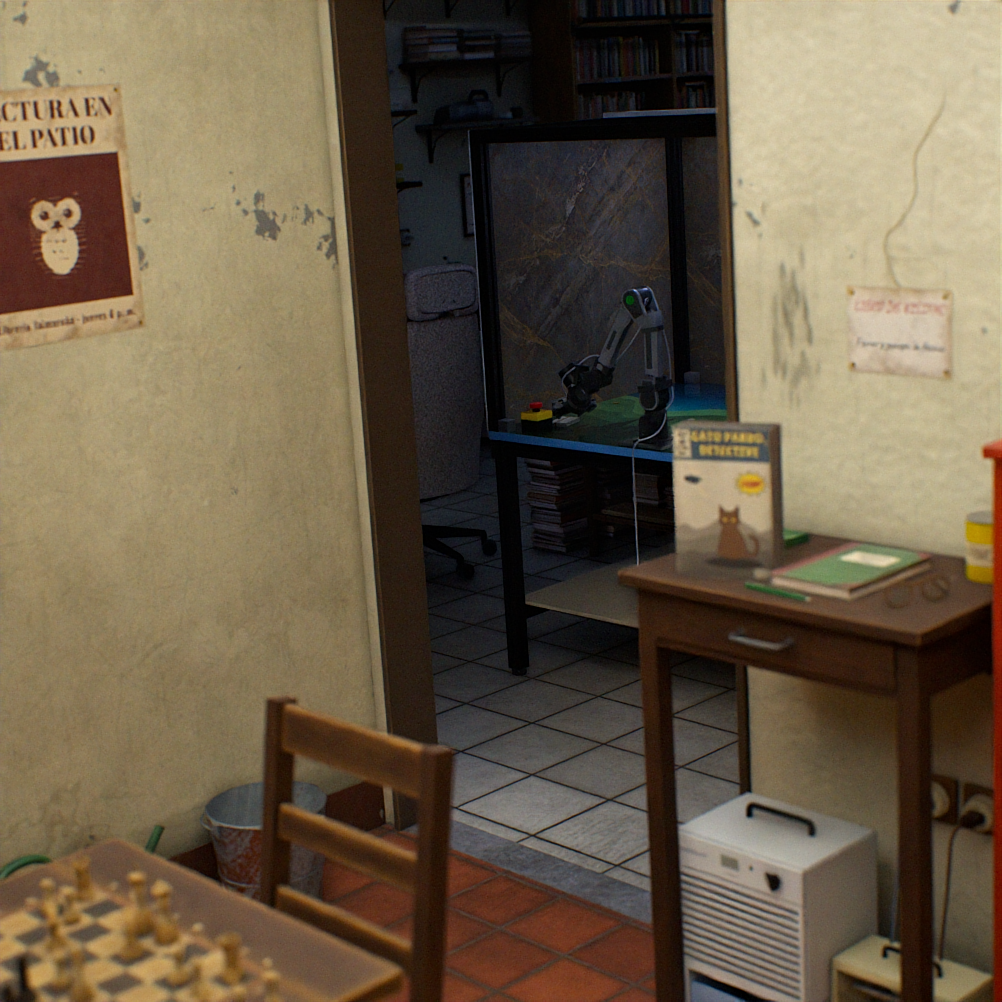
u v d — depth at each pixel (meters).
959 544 3.197
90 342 3.847
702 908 3.358
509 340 5.544
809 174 3.268
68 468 3.846
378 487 4.361
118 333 3.892
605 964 3.806
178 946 2.270
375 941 2.598
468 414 6.742
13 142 3.666
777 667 3.056
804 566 3.117
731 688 5.437
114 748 4.012
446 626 6.237
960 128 3.030
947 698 3.282
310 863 4.068
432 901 2.505
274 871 2.760
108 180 3.828
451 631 6.176
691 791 4.685
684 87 10.243
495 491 8.226
